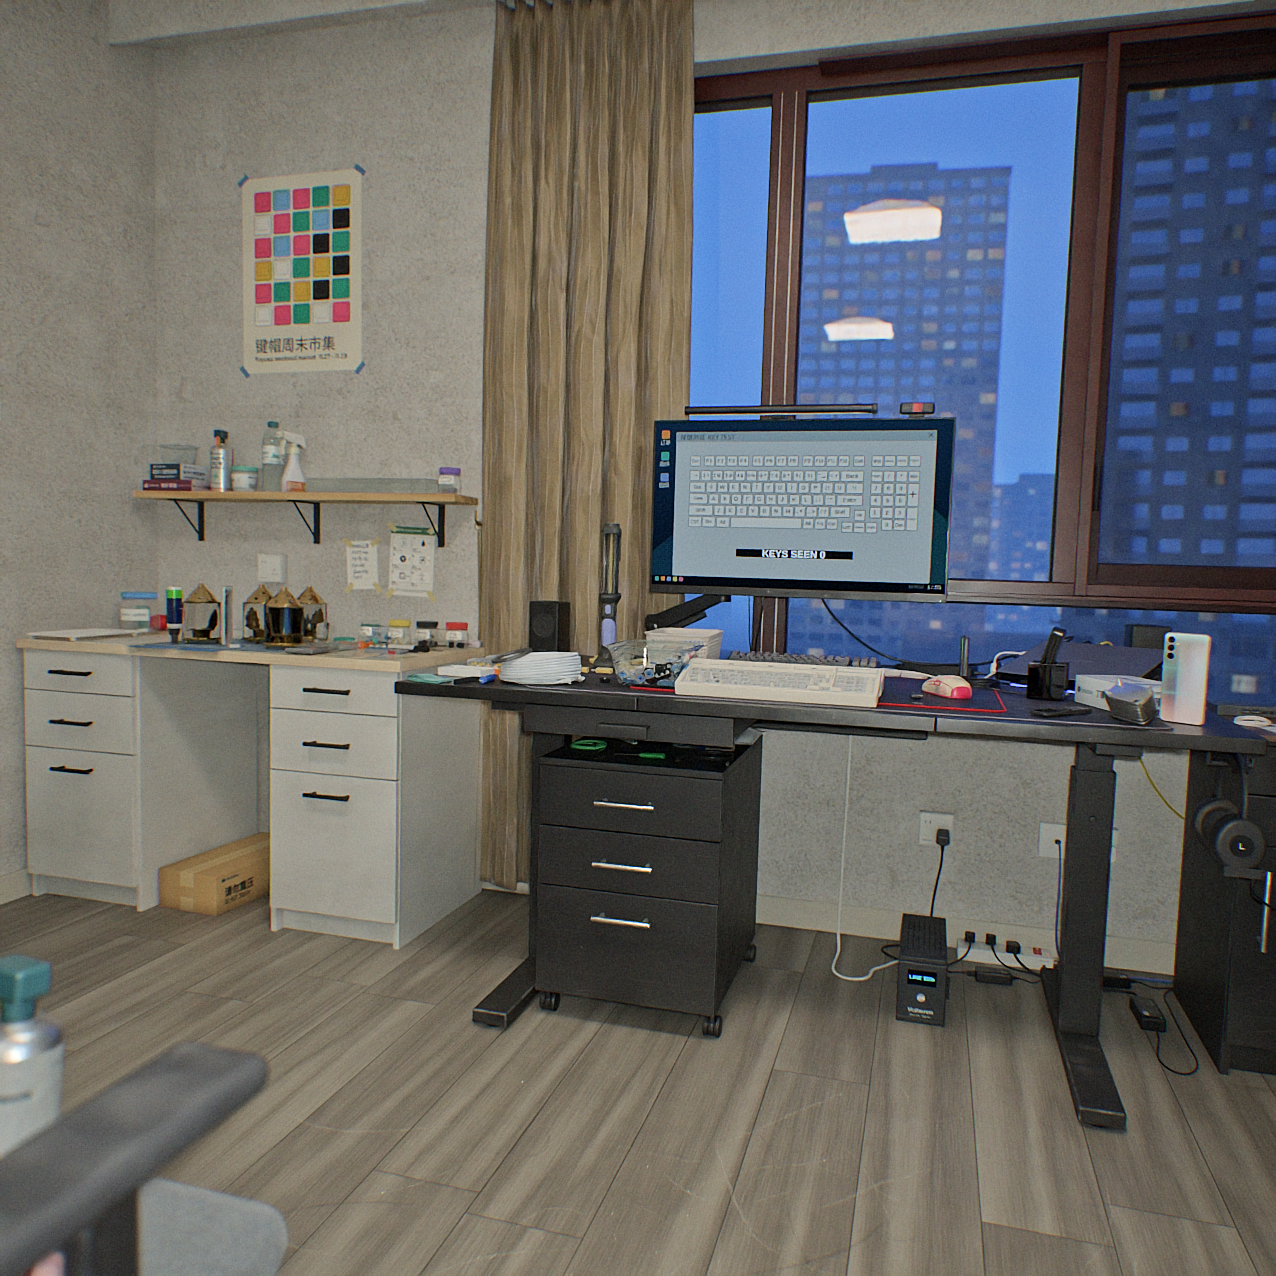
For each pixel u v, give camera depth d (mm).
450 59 2926
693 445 2460
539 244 2809
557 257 2786
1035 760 2612
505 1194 1585
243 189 3142
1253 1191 1650
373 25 2986
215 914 2760
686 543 2482
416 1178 1619
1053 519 2646
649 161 2747
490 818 2987
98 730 2757
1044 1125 1830
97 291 3029
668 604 2760
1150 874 2554
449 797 2798
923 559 2330
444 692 2046
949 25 2552
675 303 2712
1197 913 2260
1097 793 2066
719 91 2799
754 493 2427
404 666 2497
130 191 3132
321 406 3118
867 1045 2119
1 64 2689
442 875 2780
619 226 2727
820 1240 1498
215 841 3056
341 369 3089
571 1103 1858
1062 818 2603
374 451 3078
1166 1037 2197
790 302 2781
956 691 2005
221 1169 1628
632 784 2097
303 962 2465
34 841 2845
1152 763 2536
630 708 1939
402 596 3085
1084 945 2093
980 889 2672
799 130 2743
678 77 2685
